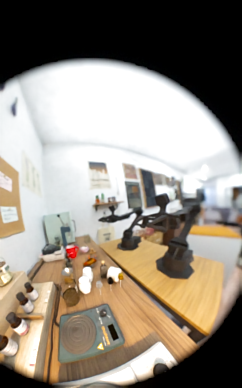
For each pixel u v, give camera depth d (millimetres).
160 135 861
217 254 413
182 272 241
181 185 2023
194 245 680
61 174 1148
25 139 486
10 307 135
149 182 1551
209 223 2128
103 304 220
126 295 237
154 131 812
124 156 1380
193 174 2104
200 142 642
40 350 68
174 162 1620
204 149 746
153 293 227
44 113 508
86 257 597
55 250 611
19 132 375
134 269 392
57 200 1179
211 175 1732
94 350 79
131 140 1114
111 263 471
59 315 185
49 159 1068
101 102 475
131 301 207
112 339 98
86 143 1175
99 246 827
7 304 131
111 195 1381
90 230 1347
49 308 193
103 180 1318
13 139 333
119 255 579
